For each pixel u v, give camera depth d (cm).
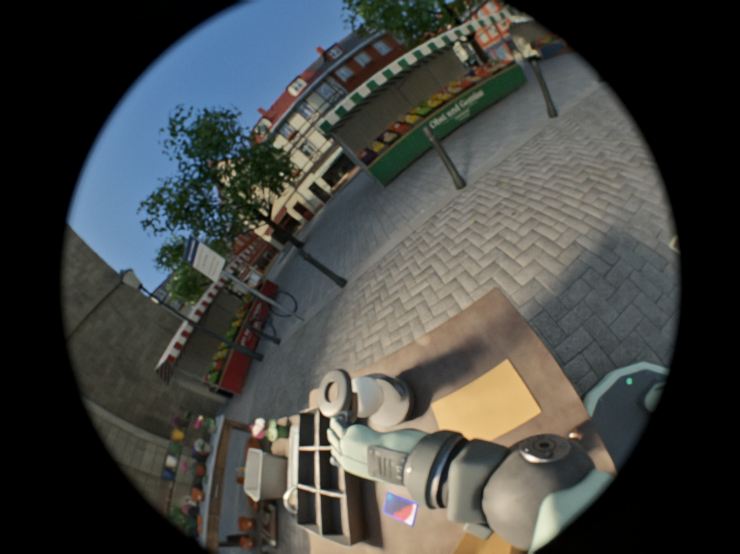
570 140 91.3
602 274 52.2
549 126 121.3
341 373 28.1
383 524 18.8
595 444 7.9
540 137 128.5
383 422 34.0
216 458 90.8
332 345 209.0
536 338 24.9
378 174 420.9
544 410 17.4
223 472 85.3
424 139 367.6
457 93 283.2
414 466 8.2
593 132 66.7
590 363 43.2
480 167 192.0
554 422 15.0
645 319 25.3
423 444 9.6
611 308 43.1
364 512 22.7
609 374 27.3
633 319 31.1
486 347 31.8
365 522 20.6
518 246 106.8
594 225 62.5
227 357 409.9
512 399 22.4
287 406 201.4
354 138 531.9
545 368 21.0
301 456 41.4
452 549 9.3
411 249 204.0
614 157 48.7
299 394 198.4
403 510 19.6
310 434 49.5
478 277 121.4
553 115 116.5
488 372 28.5
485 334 33.4
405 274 187.1
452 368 34.6
